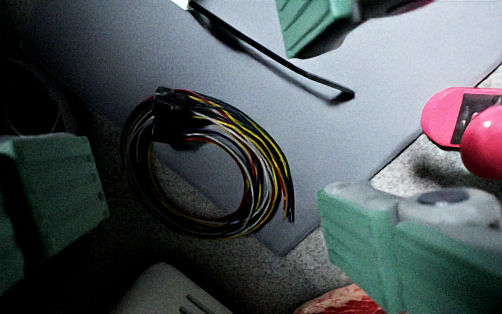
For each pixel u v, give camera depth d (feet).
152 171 0.886
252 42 0.562
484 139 0.488
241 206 0.839
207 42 0.712
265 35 0.680
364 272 0.220
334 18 0.182
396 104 0.672
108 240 1.024
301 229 0.837
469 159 0.509
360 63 0.658
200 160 0.828
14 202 0.168
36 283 1.191
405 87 0.656
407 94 0.660
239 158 0.782
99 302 1.150
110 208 0.971
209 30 0.702
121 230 0.995
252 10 0.667
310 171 0.771
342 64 0.667
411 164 0.720
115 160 0.900
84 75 0.813
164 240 0.970
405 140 0.695
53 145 0.202
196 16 0.697
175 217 0.900
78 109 0.865
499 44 0.595
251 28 0.681
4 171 0.166
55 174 0.195
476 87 0.636
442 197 0.186
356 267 0.238
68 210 0.205
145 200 0.903
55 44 0.799
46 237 0.174
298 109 0.722
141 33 0.739
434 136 0.656
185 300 0.874
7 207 0.168
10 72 0.854
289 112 0.730
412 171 0.725
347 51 0.656
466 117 0.627
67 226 0.195
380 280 0.201
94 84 0.816
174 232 0.949
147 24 0.728
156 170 0.882
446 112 0.634
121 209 0.963
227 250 0.929
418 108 0.665
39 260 0.173
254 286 0.957
